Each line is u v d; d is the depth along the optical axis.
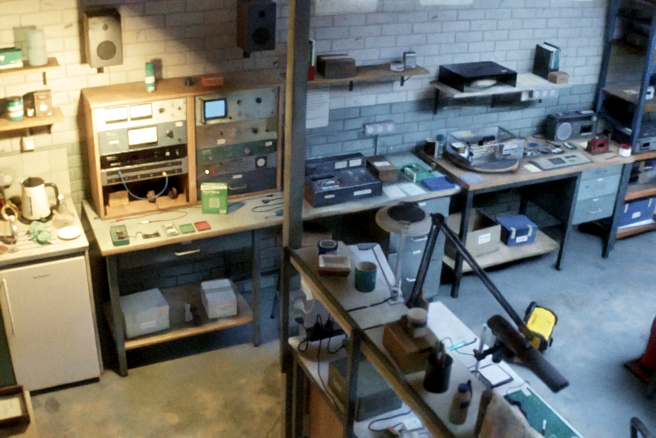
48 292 3.792
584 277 5.461
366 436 2.717
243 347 4.551
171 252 4.010
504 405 1.989
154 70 4.156
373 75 4.544
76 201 4.284
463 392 2.127
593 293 5.269
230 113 4.149
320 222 5.116
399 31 4.740
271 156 4.381
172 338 4.307
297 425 3.414
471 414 2.221
